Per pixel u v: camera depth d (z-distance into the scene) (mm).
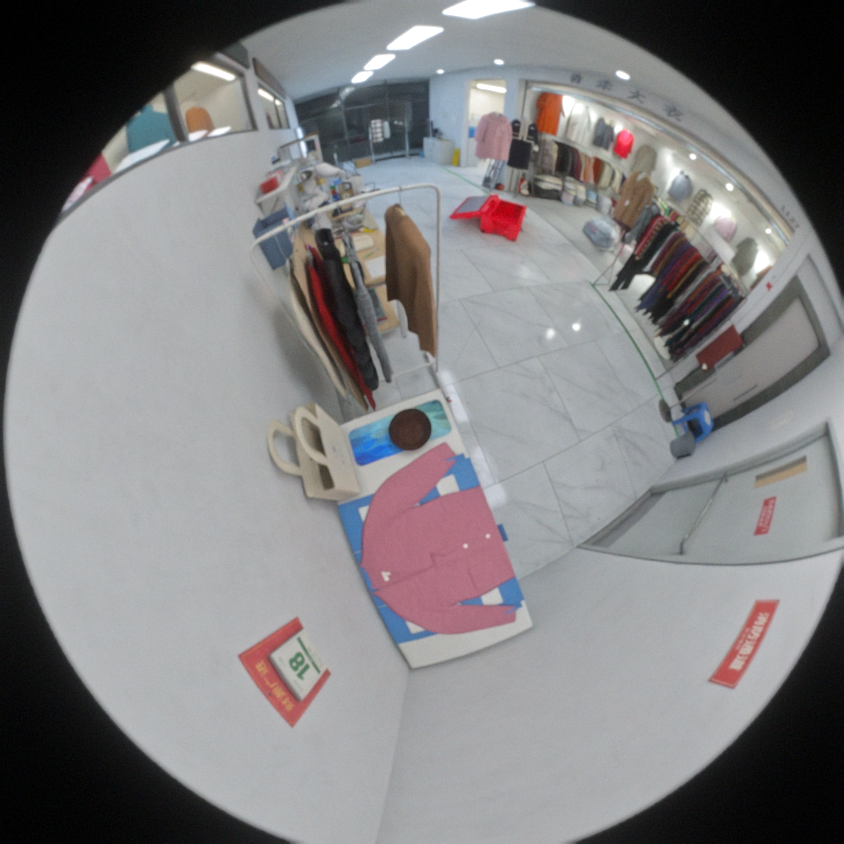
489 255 2478
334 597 672
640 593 634
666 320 1527
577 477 1782
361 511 1025
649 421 1911
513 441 1867
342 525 1071
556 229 2811
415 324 990
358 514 1018
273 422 673
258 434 635
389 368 1123
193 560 230
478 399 1959
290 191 1472
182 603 154
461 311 2204
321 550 761
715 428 1435
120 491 116
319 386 1504
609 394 1983
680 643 225
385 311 1967
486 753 210
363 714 341
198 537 269
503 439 1872
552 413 1928
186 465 300
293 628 391
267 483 602
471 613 885
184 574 193
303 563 608
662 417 1919
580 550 1522
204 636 154
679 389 1921
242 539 399
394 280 1096
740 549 287
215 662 135
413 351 2079
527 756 152
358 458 1085
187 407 335
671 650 232
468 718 404
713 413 1464
